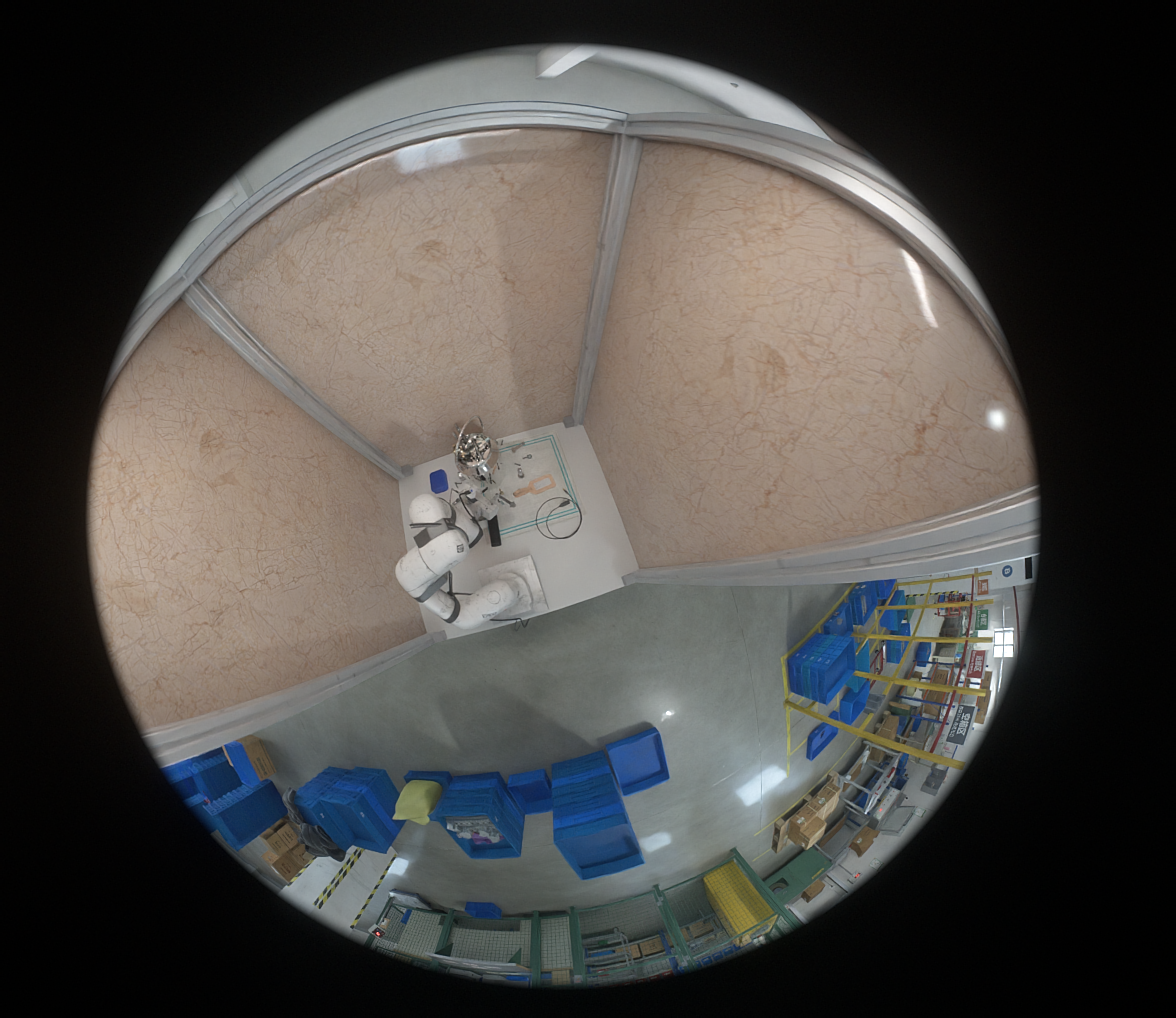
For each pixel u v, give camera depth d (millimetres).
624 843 641
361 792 775
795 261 101
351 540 540
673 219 187
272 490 294
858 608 1564
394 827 737
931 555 61
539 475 952
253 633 181
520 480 943
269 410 282
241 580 189
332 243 147
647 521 710
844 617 1658
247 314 135
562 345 617
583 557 885
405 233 203
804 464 209
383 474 801
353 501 587
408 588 417
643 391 505
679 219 180
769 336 185
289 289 164
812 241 70
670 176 128
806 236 71
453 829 718
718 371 288
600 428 841
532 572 844
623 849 621
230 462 190
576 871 503
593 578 868
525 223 261
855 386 116
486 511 717
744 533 345
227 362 145
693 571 465
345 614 431
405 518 881
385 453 776
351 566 511
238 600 173
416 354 476
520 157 130
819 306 110
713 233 157
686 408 393
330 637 357
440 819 763
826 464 179
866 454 128
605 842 647
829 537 192
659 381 436
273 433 299
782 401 210
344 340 338
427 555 419
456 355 532
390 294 304
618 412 665
